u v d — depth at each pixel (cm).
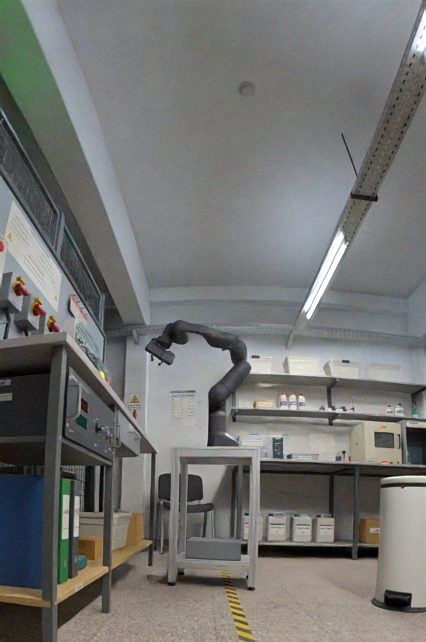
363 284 339.7
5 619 125.1
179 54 122.8
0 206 116.2
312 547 376.5
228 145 192.4
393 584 139.3
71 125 139.0
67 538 109.3
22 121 171.1
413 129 137.2
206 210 266.8
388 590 141.4
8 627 116.8
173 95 153.7
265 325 359.2
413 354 352.0
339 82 121.9
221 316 399.9
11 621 123.5
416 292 322.3
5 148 193.8
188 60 126.5
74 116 137.3
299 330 355.4
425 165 163.0
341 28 85.8
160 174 227.8
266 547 385.9
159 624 129.1
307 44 102.1
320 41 97.9
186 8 92.1
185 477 231.8
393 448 316.2
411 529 134.3
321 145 176.1
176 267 359.4
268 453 329.8
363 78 113.7
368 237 262.8
